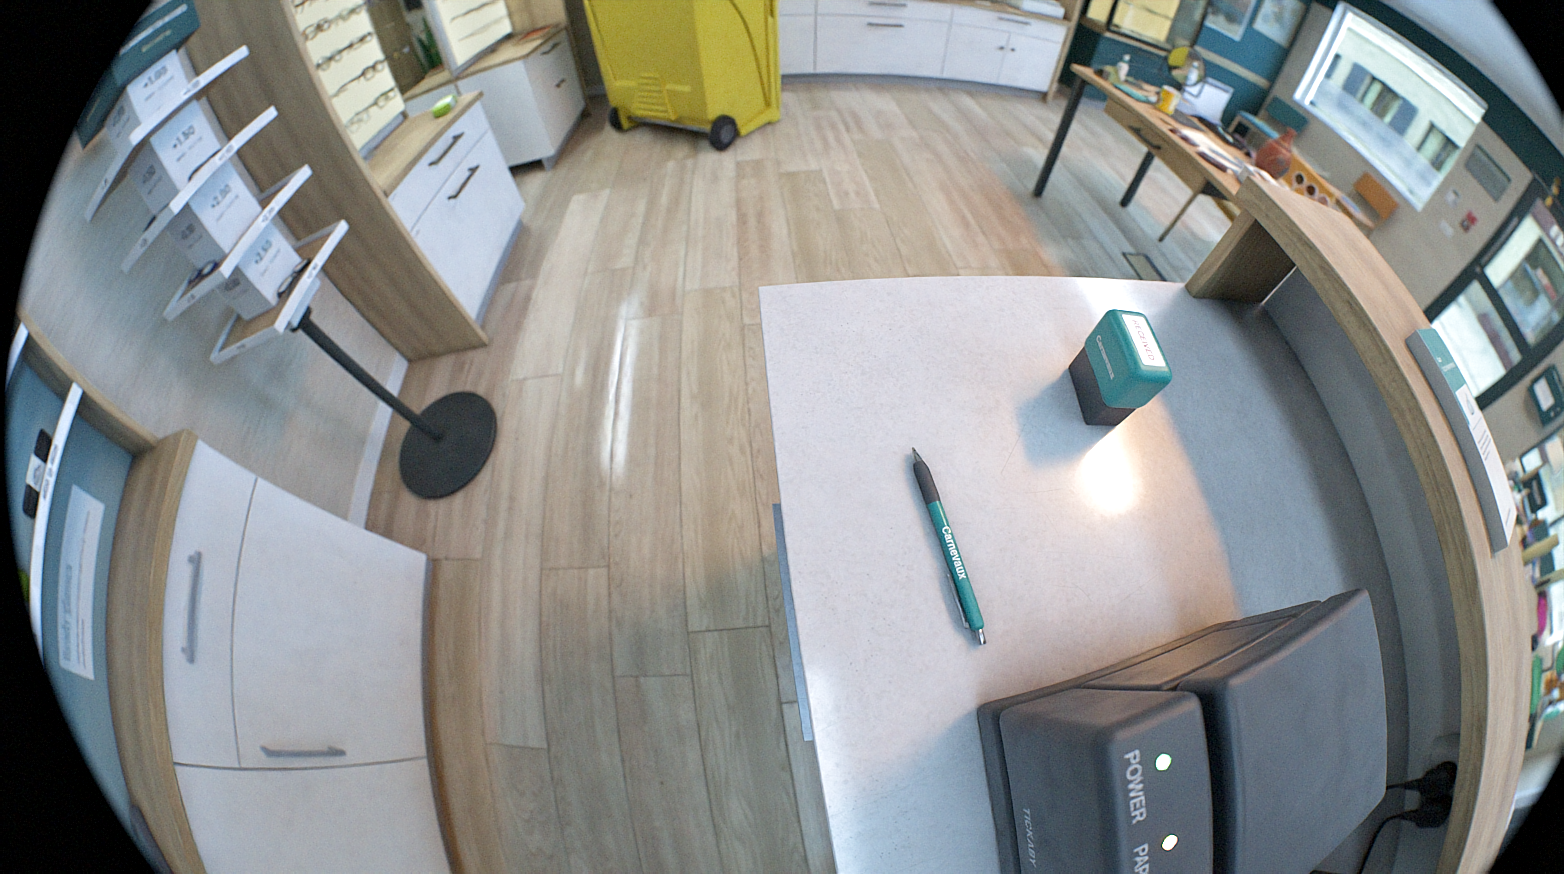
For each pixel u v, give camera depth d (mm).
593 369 1451
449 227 1229
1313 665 119
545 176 2080
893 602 271
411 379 1424
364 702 636
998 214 1934
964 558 285
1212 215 2213
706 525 1219
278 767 319
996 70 2587
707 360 1476
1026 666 251
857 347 362
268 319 528
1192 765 110
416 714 789
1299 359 391
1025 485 310
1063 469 316
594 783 871
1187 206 1713
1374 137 1692
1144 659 224
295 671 477
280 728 374
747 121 2162
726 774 914
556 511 1216
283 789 299
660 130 2295
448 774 814
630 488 1261
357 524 1105
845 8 2138
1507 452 1001
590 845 780
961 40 2370
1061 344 373
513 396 1395
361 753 555
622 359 1472
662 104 1935
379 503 1183
